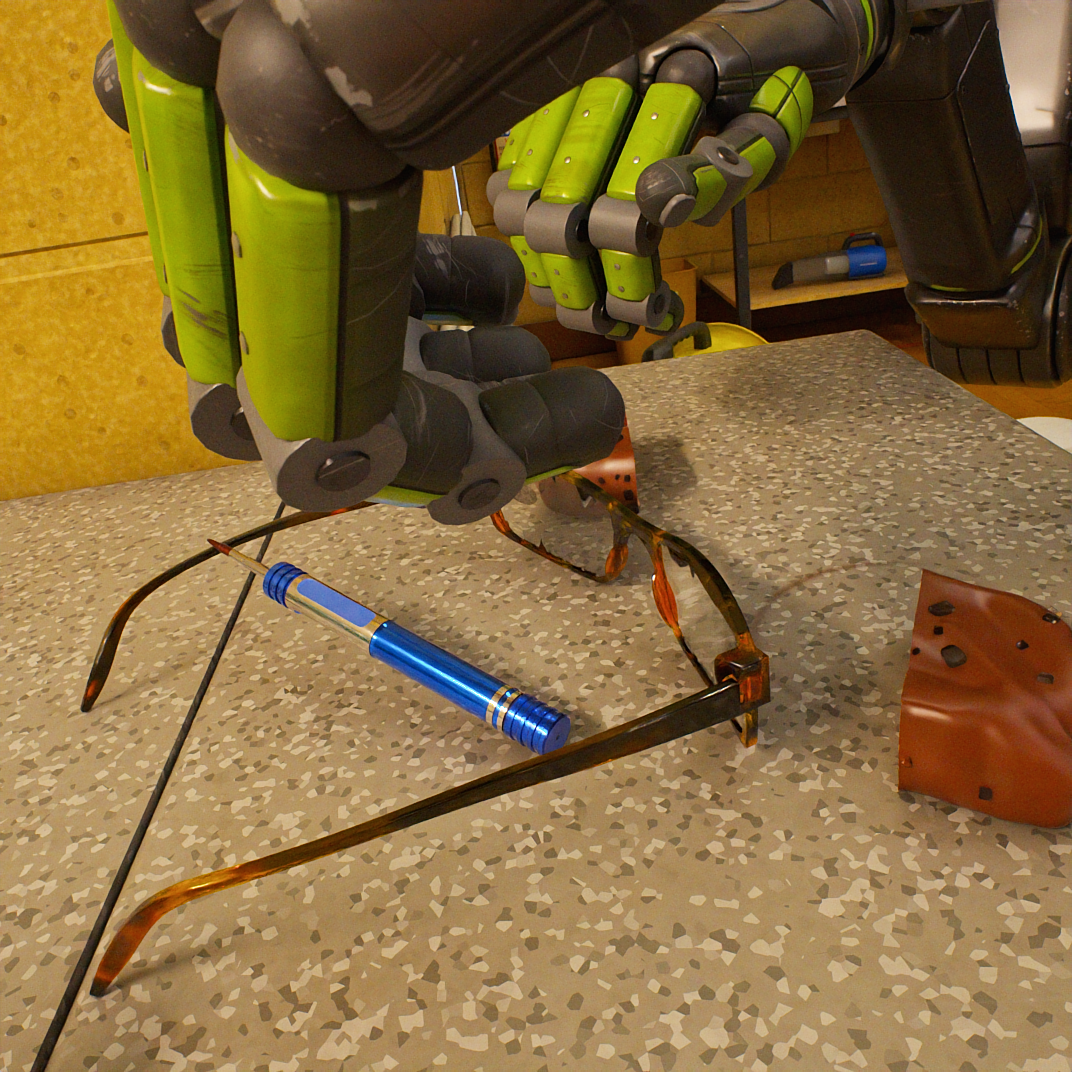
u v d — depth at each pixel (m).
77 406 0.376
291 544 0.309
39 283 0.356
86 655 0.261
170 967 0.160
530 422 0.109
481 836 0.177
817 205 3.582
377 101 0.060
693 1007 0.140
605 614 0.243
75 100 0.331
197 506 0.352
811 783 0.178
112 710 0.234
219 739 0.217
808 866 0.160
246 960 0.159
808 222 3.606
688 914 0.155
